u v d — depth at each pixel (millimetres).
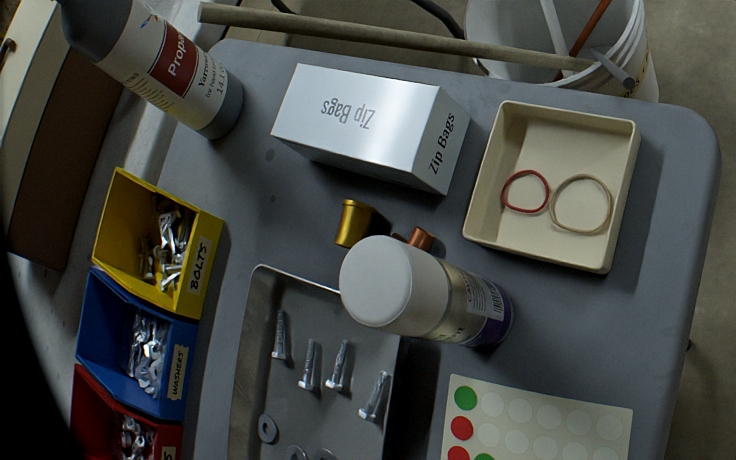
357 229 439
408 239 457
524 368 412
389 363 415
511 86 503
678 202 453
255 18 614
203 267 445
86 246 475
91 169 512
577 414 396
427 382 410
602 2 1048
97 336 381
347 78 452
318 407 401
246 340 405
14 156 378
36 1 438
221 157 504
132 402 347
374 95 443
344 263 298
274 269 422
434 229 459
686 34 1364
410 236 442
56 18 427
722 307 1128
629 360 410
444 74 515
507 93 501
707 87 1310
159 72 402
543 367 411
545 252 443
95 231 482
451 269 351
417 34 833
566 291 433
